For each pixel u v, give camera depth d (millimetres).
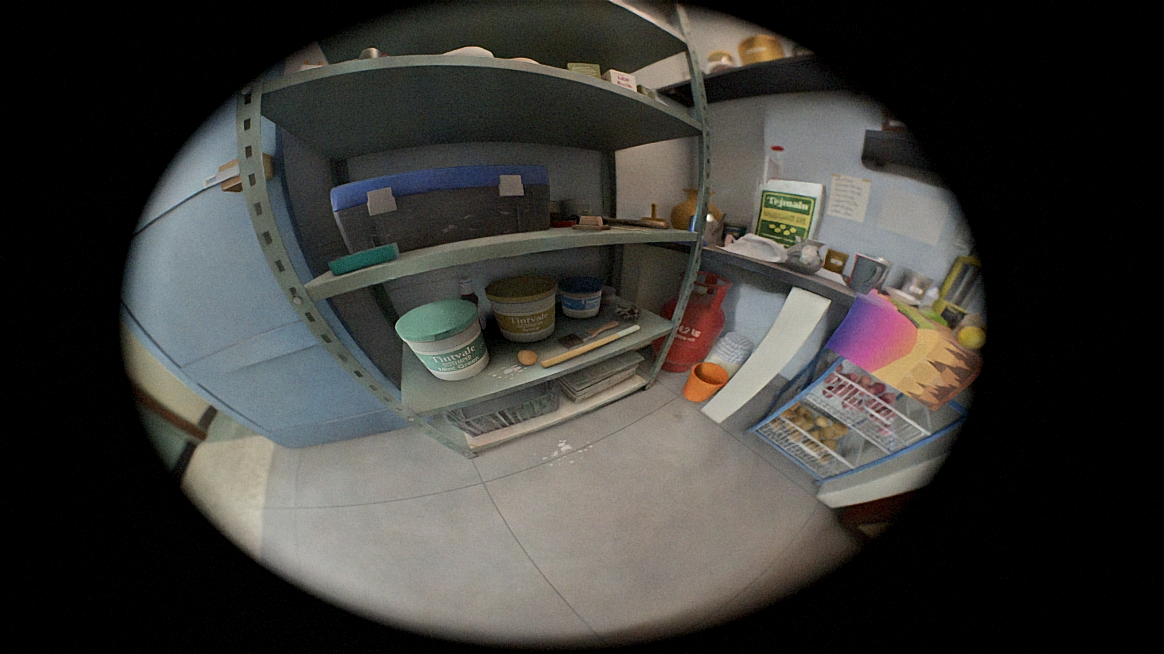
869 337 192
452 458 647
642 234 399
